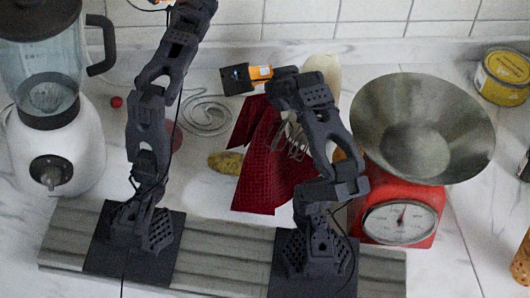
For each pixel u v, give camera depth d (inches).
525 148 53.80
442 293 44.13
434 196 42.05
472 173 38.85
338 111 38.32
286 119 46.18
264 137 45.86
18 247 43.35
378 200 42.62
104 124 51.35
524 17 58.68
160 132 38.60
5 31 36.24
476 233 47.70
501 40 59.19
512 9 57.80
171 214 44.29
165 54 40.65
